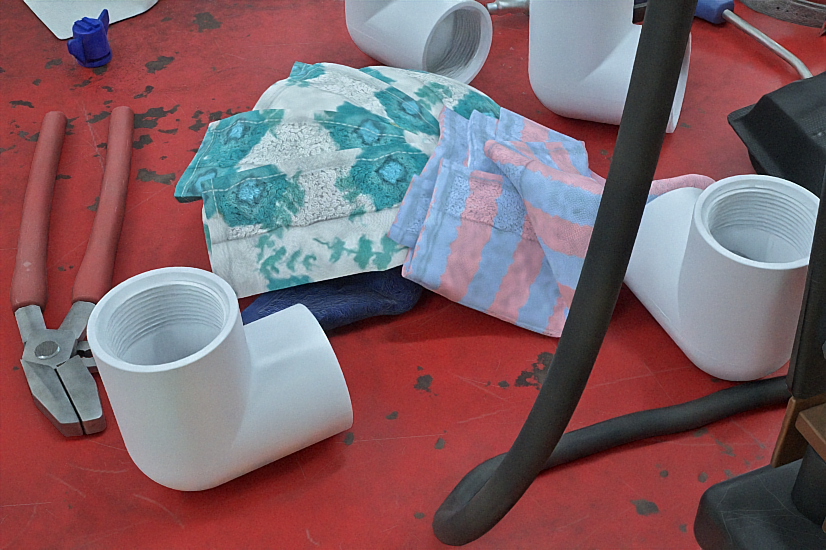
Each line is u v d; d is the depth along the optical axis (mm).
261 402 466
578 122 693
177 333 482
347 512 486
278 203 562
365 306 560
